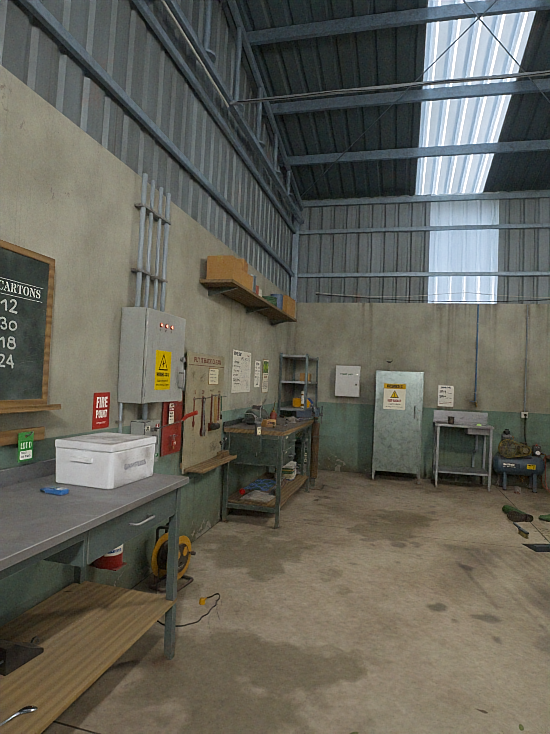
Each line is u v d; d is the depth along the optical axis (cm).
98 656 177.6
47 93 230.8
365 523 462.7
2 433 193.6
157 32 319.9
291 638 249.7
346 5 442.1
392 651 240.8
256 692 204.4
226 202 454.9
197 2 390.6
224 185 467.7
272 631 256.0
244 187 526.0
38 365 212.4
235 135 495.9
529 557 383.7
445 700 203.3
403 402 663.7
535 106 539.4
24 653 169.5
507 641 253.4
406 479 685.7
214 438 420.0
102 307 261.0
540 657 238.5
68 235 231.7
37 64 223.4
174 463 353.9
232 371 469.1
